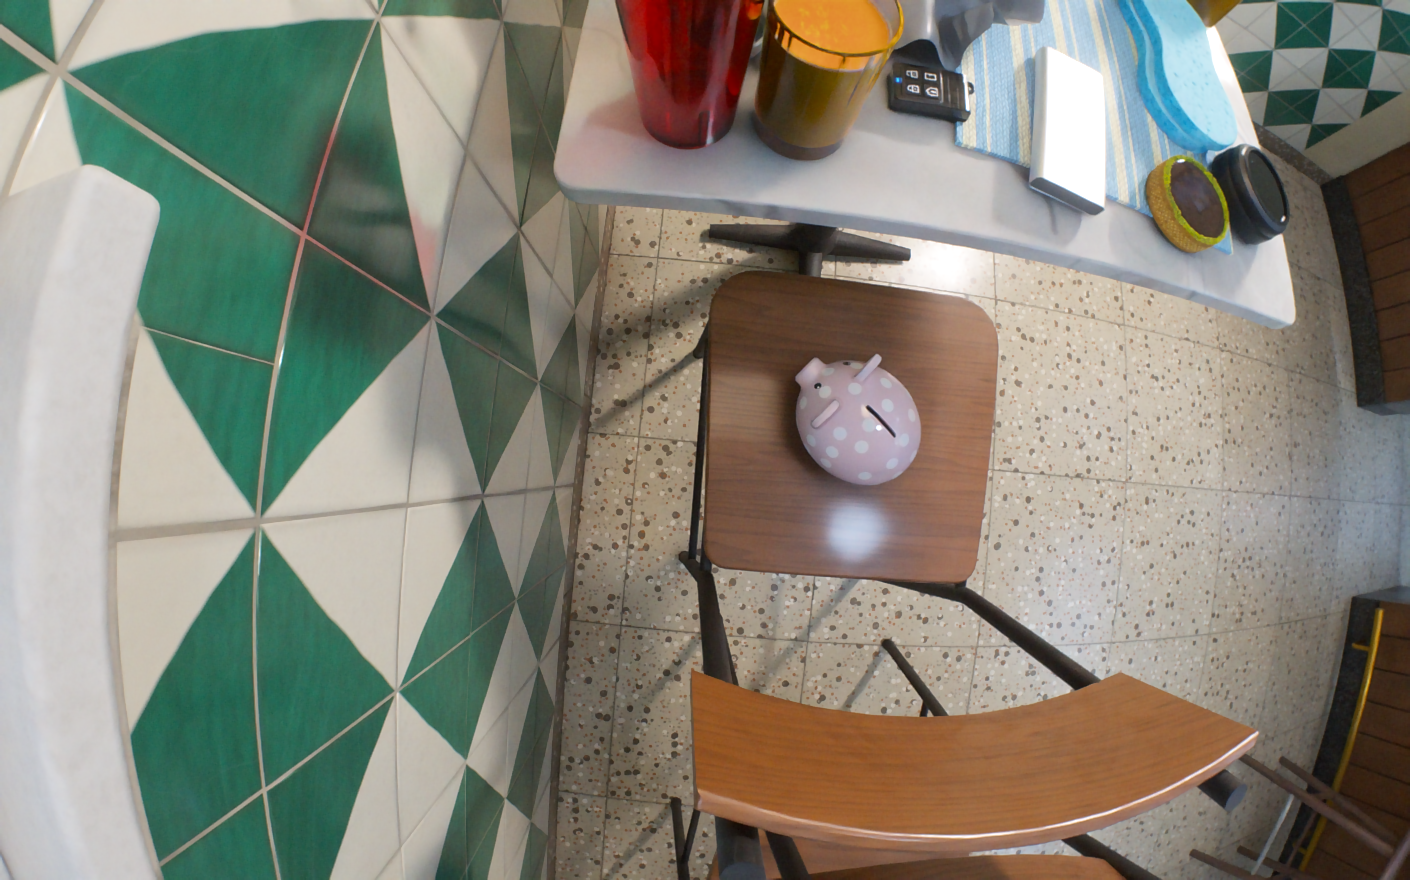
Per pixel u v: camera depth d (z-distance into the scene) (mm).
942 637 1015
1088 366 1063
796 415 548
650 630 1018
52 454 75
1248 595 1014
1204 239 292
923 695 790
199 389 173
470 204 411
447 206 371
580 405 954
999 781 253
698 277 1077
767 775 237
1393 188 758
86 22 78
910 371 605
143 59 109
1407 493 1031
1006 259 1083
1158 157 323
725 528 590
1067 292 1078
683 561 873
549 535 808
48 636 70
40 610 69
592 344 1010
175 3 111
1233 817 953
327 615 270
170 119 131
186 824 145
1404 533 1018
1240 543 1027
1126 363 1065
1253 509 1034
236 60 153
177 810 142
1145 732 263
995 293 1077
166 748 145
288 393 230
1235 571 1021
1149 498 1038
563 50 582
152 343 146
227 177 168
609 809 985
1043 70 312
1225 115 297
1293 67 762
